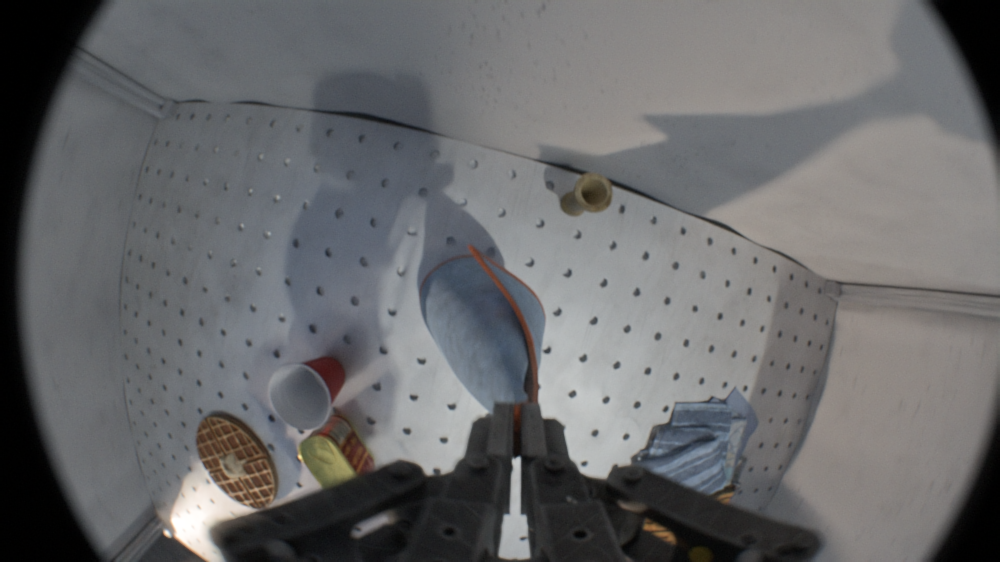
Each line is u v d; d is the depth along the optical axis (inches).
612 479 3.14
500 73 11.07
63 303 7.14
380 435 18.88
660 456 20.16
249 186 17.36
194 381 17.09
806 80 6.18
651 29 7.02
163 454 16.43
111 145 10.54
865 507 12.26
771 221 17.26
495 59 10.22
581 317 20.04
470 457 3.55
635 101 10.92
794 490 21.04
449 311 11.71
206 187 16.86
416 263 18.84
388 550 2.88
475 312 9.88
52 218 4.90
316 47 10.92
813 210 13.44
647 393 20.75
